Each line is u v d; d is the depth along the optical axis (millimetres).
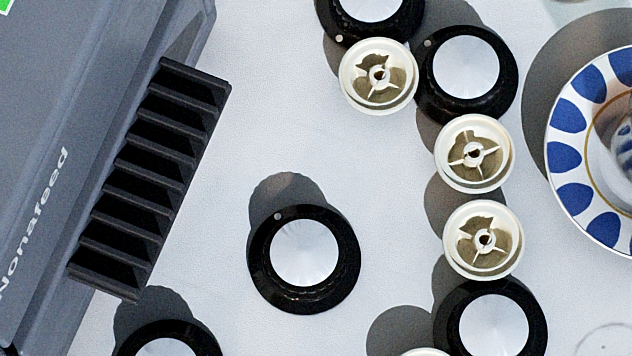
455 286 789
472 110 798
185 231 797
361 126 809
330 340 783
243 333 784
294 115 811
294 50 820
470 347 761
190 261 793
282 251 773
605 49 818
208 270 792
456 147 803
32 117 615
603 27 821
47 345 724
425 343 782
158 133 726
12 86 618
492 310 764
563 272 790
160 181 710
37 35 624
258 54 819
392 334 783
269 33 822
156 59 722
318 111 812
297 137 808
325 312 786
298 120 811
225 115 812
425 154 805
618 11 823
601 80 798
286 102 813
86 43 623
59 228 681
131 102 717
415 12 820
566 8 824
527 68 816
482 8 825
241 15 825
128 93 718
